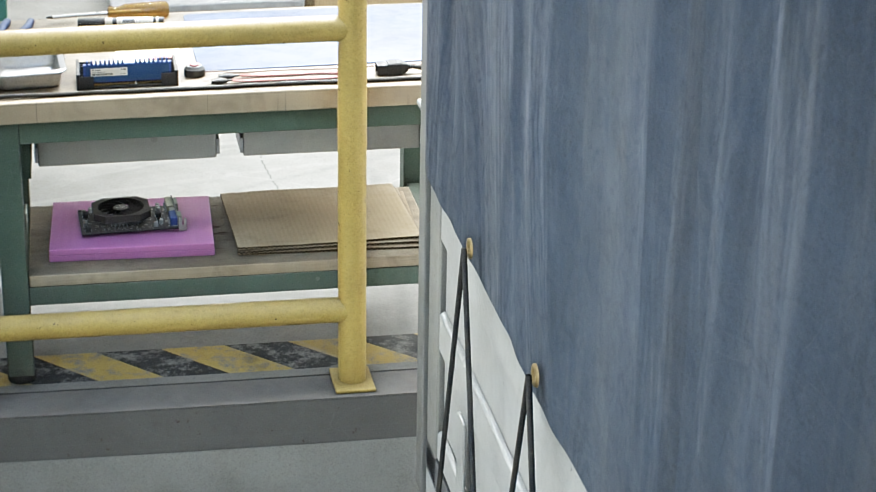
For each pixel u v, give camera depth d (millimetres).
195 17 3191
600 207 1780
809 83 1225
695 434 1548
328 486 3012
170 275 2957
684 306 1547
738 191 1402
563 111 1852
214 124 2877
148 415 2912
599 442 1840
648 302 1623
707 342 1493
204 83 2878
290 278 2994
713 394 1477
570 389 1929
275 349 3105
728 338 1443
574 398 1918
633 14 1641
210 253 3000
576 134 1837
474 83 2316
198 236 3018
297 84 2873
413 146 3022
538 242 1988
